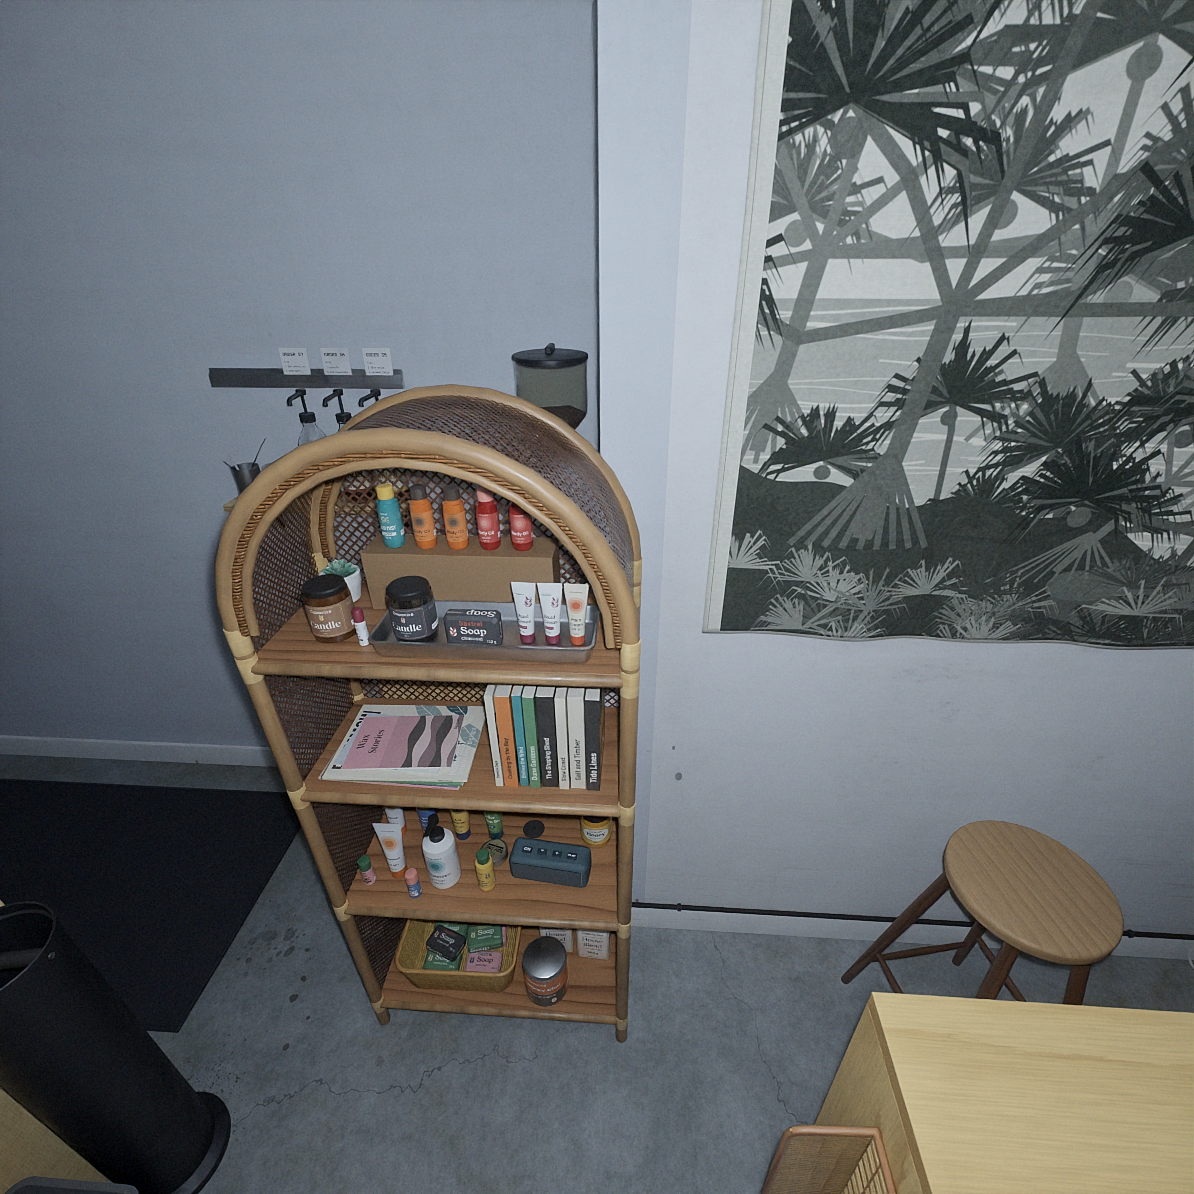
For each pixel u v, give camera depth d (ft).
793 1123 4.518
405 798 3.636
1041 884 3.873
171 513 5.919
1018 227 2.757
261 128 4.276
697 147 2.737
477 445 2.488
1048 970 5.460
